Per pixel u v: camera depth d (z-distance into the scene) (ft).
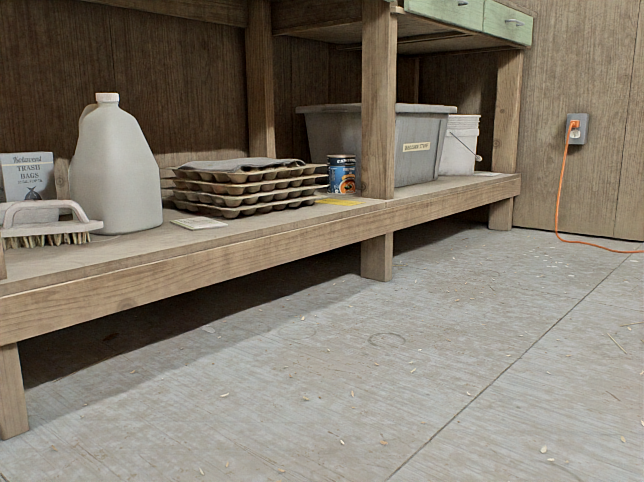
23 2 4.021
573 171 6.807
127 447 2.476
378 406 2.816
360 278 5.120
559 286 4.826
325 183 5.792
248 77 5.668
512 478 2.241
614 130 6.426
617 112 6.372
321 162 5.745
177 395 2.945
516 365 3.275
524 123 7.096
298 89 6.429
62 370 3.255
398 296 4.584
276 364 3.314
